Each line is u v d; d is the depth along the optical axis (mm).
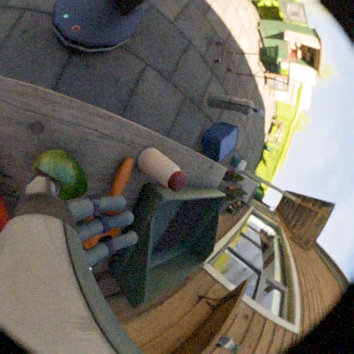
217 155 1859
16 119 123
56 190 58
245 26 1465
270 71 1104
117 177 254
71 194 163
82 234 84
